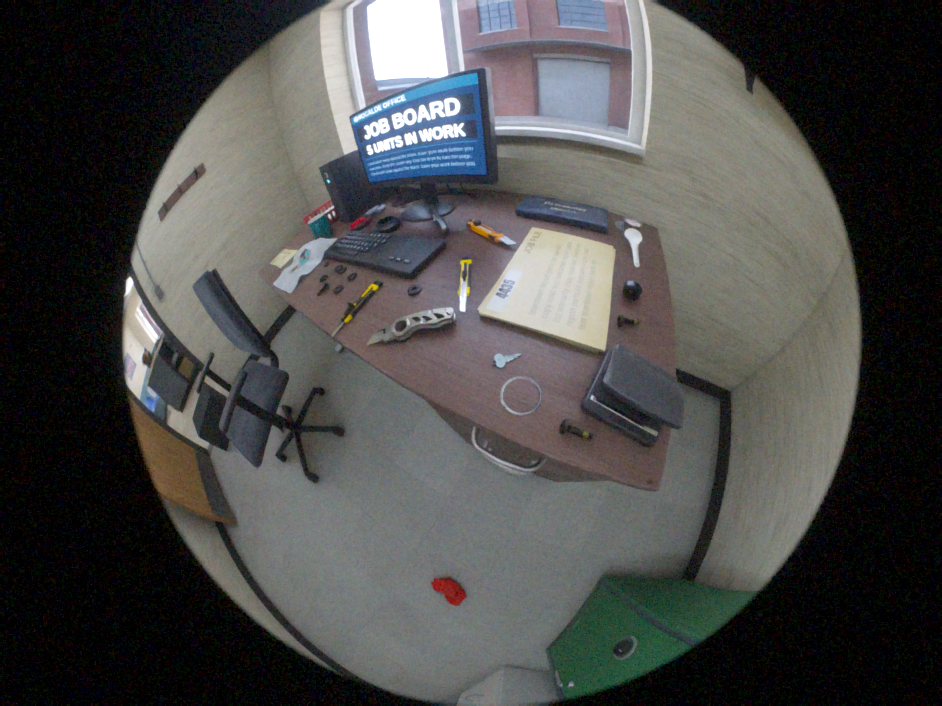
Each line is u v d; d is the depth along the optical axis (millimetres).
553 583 514
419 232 563
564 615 390
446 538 672
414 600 463
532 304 355
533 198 605
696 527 497
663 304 355
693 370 866
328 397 1077
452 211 628
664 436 223
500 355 316
